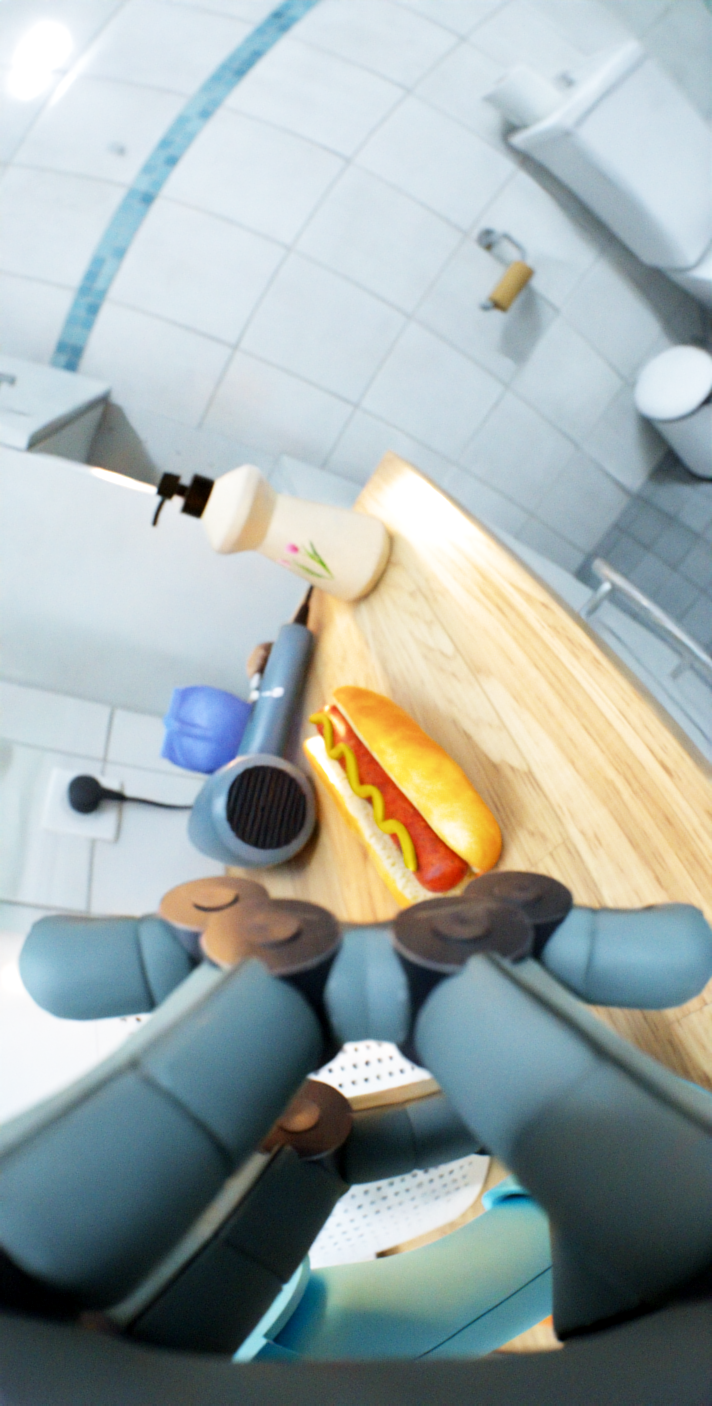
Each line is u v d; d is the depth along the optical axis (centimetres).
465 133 45.8
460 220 59.0
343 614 39.8
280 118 39.7
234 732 45.5
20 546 42.3
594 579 117.4
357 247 60.4
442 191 54.5
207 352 67.5
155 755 58.9
